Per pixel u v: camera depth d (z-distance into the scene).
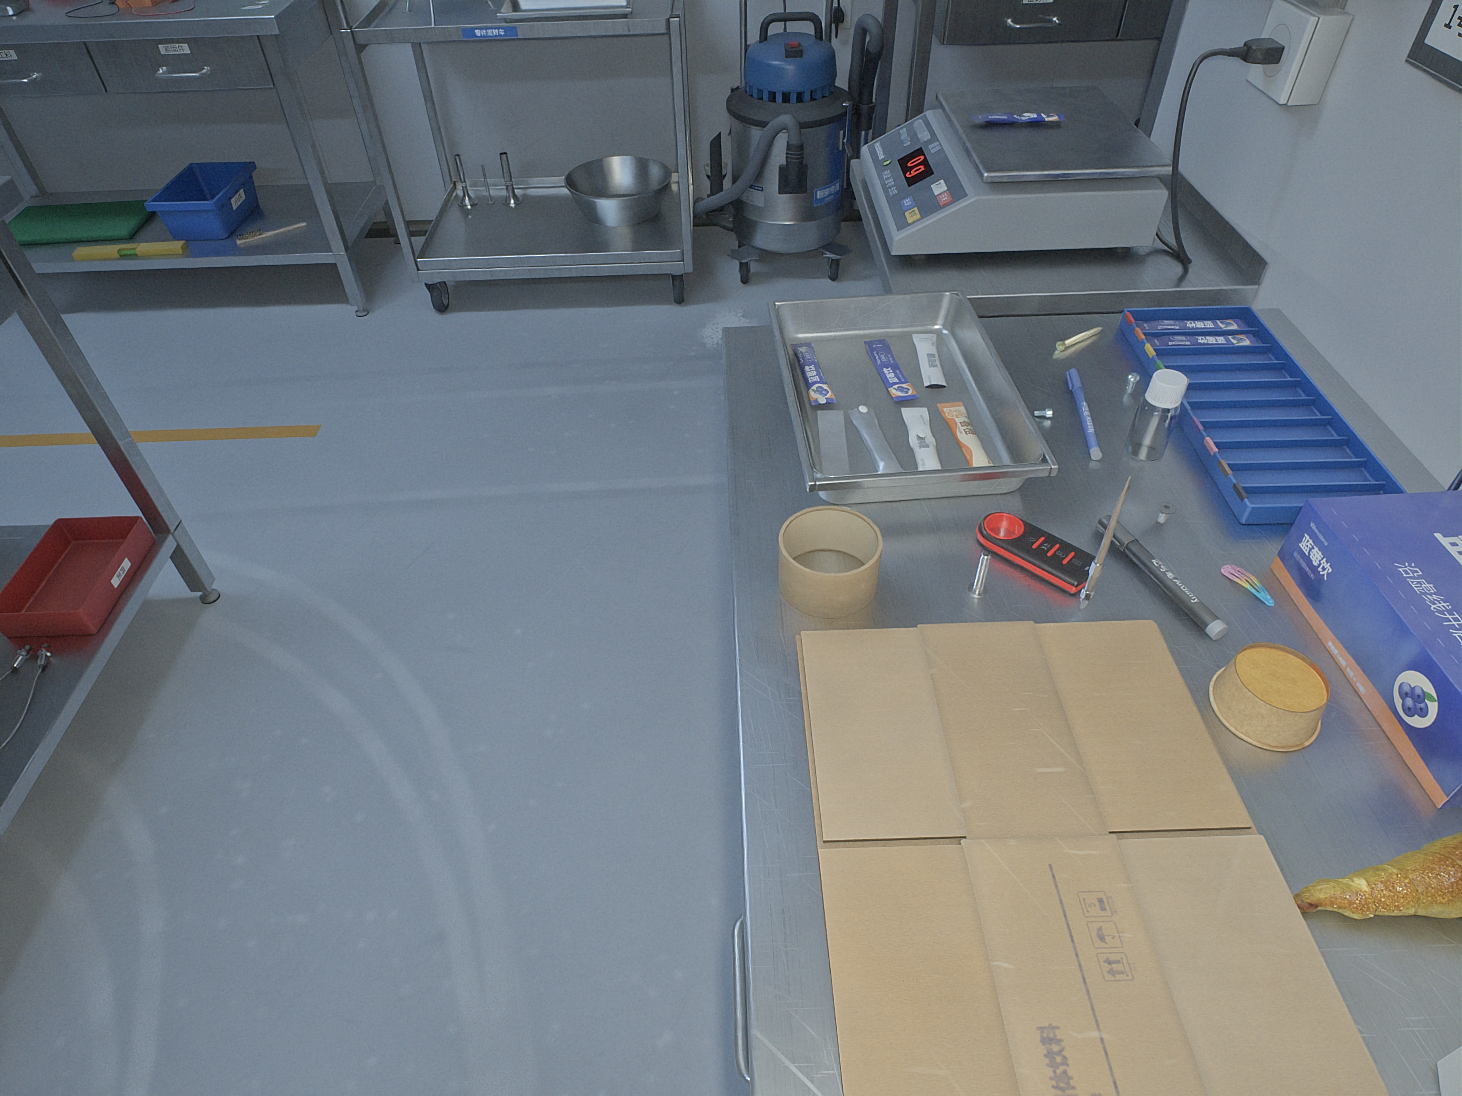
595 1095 1.204
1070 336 1.028
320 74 2.778
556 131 2.907
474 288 2.820
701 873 1.423
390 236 3.101
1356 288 0.935
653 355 2.514
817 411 0.917
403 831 1.489
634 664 1.729
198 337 2.651
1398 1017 0.507
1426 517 0.689
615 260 2.557
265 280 2.896
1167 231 1.210
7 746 1.390
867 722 0.650
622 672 1.715
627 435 2.252
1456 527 0.681
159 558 1.696
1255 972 0.519
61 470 2.211
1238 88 1.133
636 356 2.513
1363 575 0.652
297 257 2.582
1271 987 0.513
